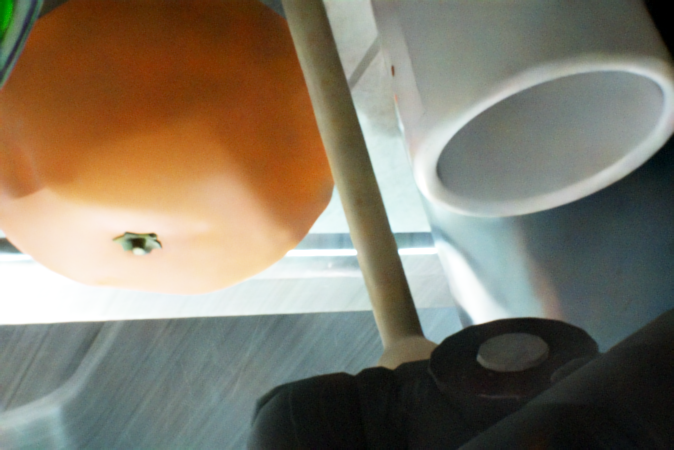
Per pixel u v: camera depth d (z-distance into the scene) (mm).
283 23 332
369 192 275
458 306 369
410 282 473
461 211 313
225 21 318
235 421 731
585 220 326
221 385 740
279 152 319
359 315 637
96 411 863
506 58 282
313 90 285
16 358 838
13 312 431
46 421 888
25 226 327
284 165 321
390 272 268
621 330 316
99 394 858
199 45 313
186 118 310
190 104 310
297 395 147
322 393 146
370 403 145
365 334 634
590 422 97
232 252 332
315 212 337
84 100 308
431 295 484
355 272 458
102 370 853
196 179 314
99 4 317
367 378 148
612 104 317
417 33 296
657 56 288
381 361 261
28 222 325
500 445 98
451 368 146
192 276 337
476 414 143
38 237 328
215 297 452
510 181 320
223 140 313
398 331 264
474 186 315
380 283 268
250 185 319
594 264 323
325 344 660
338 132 280
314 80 285
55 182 313
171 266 334
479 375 145
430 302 487
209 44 314
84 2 319
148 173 311
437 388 145
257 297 458
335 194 426
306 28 289
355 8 362
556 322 152
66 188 313
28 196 320
